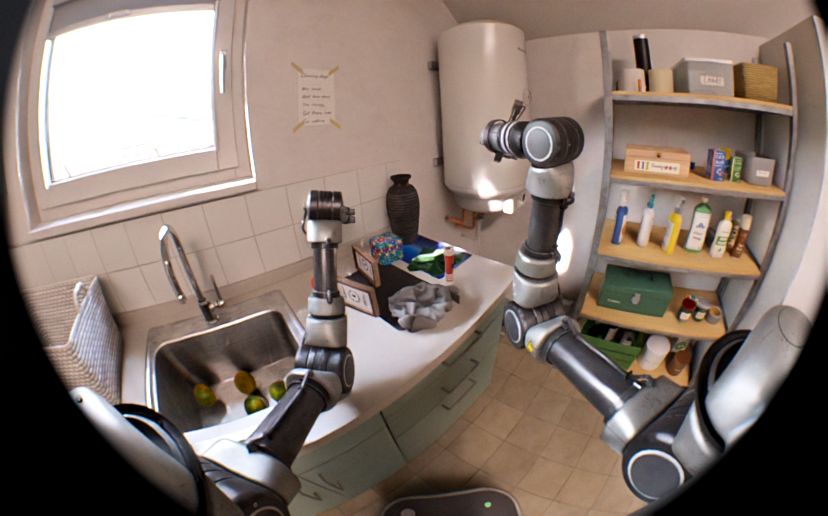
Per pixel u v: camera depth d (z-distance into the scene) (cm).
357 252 81.2
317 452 26.3
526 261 37.0
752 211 46.9
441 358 48.1
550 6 102.4
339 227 48.6
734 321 31.7
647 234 76.4
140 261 39.2
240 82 71.2
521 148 35.9
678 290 76.9
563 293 134.9
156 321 38.1
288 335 60.4
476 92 100.5
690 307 55.3
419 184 127.3
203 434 15.1
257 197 70.8
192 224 54.4
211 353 42.7
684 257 60.8
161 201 45.4
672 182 61.3
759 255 33.1
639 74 69.6
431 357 46.9
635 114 95.4
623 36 90.8
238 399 38.2
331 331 37.5
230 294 61.4
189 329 41.5
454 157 113.2
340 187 94.1
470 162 107.4
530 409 78.4
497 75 97.4
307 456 24.3
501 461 51.6
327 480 25.8
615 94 73.3
